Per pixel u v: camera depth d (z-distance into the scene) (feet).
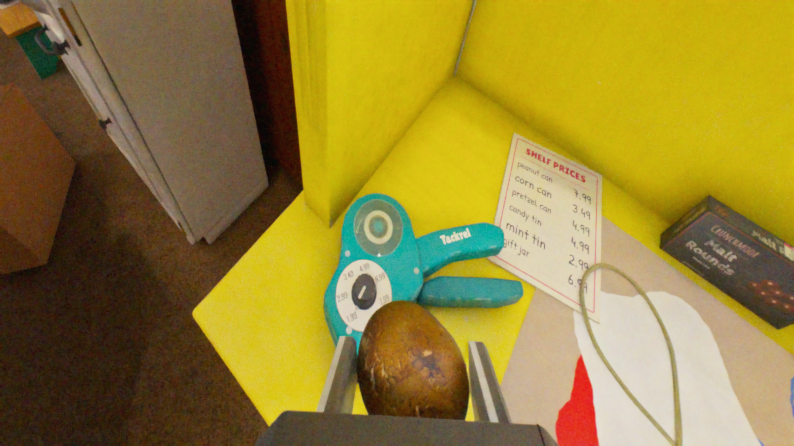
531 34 1.785
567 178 1.838
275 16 3.422
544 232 1.645
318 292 1.404
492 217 1.679
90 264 4.160
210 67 3.268
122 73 2.625
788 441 1.277
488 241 1.465
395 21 1.211
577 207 1.741
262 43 3.866
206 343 3.836
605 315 1.468
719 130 1.454
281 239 1.509
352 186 1.567
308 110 1.191
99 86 3.008
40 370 3.552
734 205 1.545
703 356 1.420
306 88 1.130
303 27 0.981
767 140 1.368
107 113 3.450
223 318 1.316
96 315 3.873
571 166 1.886
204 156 3.694
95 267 4.147
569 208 1.733
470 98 2.121
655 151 1.655
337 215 1.566
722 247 1.497
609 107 1.700
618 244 1.666
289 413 0.397
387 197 1.489
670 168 1.647
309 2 0.907
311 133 1.233
